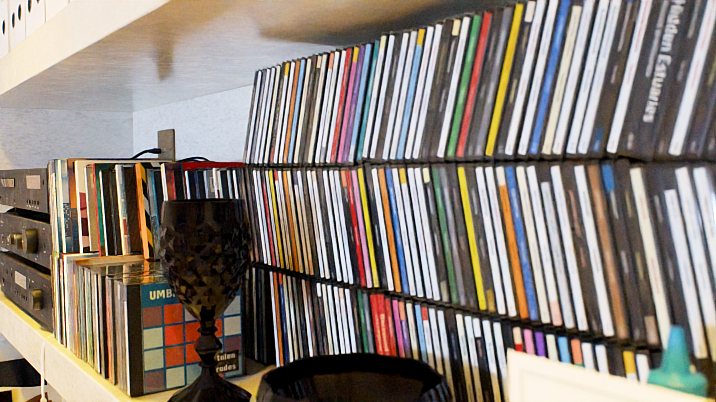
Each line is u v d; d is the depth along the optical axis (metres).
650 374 0.353
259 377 0.809
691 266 0.415
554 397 0.317
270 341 0.854
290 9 0.616
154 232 0.926
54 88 1.153
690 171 0.413
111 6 0.698
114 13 0.690
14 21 1.283
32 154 1.508
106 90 1.195
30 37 1.008
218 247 0.675
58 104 1.419
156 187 0.929
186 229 0.671
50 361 0.979
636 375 0.449
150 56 0.853
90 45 0.772
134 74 1.007
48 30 0.917
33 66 0.997
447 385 0.523
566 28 0.483
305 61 0.754
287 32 0.719
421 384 0.582
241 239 0.693
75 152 1.563
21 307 1.245
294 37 0.746
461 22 0.563
